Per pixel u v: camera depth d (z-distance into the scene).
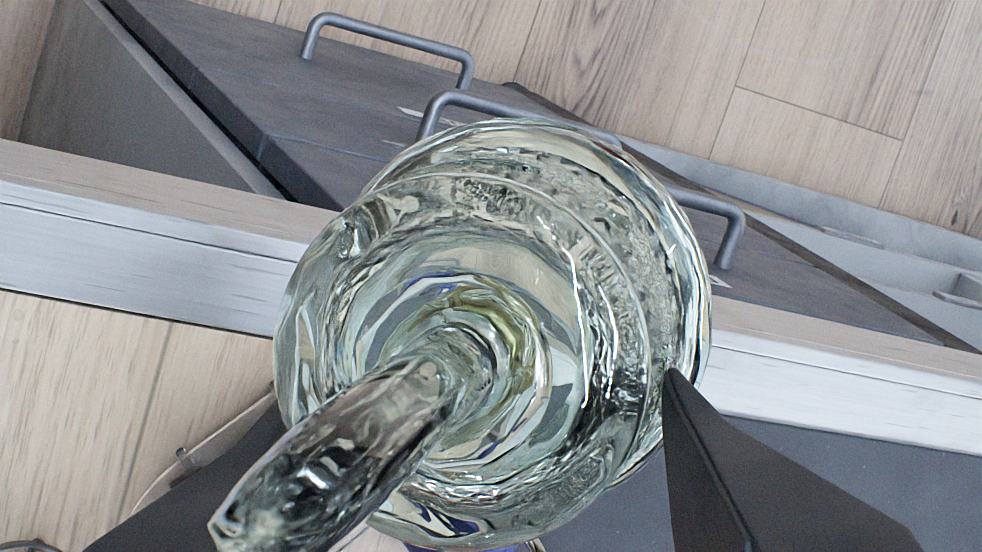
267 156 0.771
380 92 1.056
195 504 0.211
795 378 0.630
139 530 0.203
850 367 0.641
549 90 1.473
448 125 1.012
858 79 1.624
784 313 0.680
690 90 1.540
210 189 0.545
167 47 0.975
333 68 1.096
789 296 0.830
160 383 0.512
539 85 1.467
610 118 1.512
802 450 0.642
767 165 1.613
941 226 1.749
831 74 1.607
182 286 0.503
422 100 1.087
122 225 0.487
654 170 1.198
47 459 0.504
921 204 1.724
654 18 1.493
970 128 1.717
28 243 0.476
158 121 0.894
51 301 0.486
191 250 0.500
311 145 0.787
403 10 1.382
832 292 0.890
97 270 0.489
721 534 0.208
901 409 0.663
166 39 0.981
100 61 1.055
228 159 0.772
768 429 0.630
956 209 1.750
